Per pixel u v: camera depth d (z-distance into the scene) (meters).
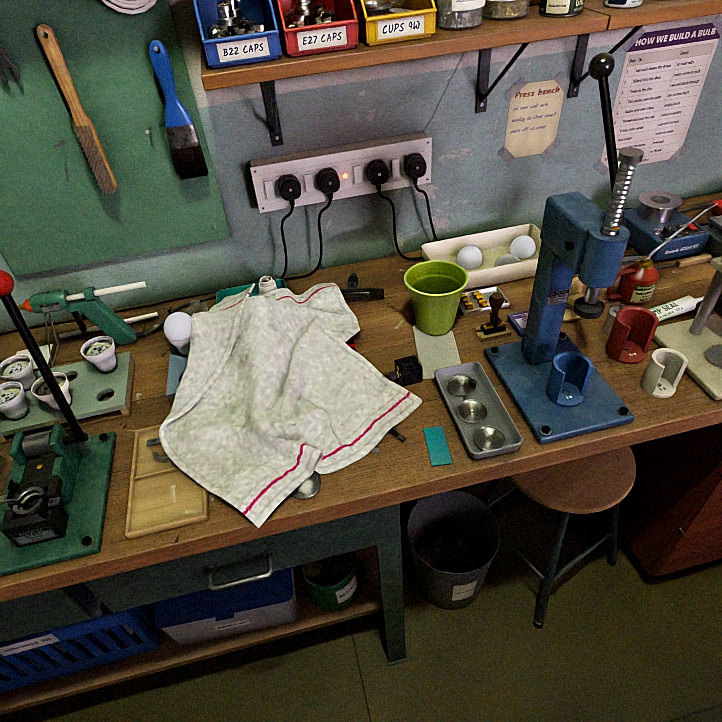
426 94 1.036
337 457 0.824
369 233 1.210
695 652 1.325
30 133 0.915
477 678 1.320
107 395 0.967
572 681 1.300
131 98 0.915
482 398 0.895
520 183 1.214
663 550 1.304
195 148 0.954
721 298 1.017
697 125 1.220
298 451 0.808
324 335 1.001
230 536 0.765
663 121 1.192
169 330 0.941
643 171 1.269
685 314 1.019
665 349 0.864
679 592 1.433
